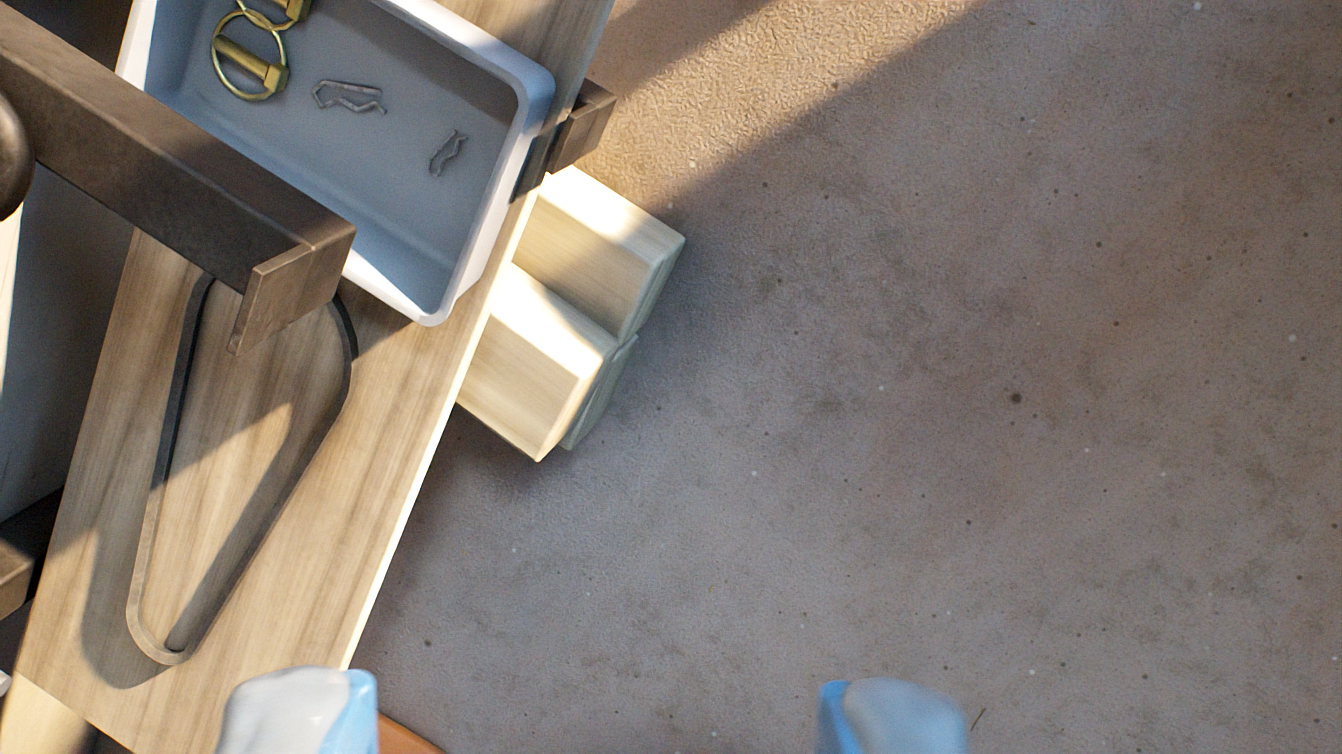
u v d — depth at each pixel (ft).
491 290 3.251
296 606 3.716
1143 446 3.937
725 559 4.469
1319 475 3.809
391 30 3.125
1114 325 3.863
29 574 3.994
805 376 4.197
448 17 3.004
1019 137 3.795
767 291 4.155
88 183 2.171
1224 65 3.581
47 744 5.177
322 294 2.191
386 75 3.162
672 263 4.161
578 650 4.753
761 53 3.950
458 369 3.340
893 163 3.924
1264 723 4.065
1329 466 3.793
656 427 4.407
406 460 3.465
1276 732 4.062
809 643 4.463
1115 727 4.216
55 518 4.149
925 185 3.914
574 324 3.950
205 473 3.680
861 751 0.420
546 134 3.089
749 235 4.121
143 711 4.012
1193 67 3.606
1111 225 3.787
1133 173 3.729
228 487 3.669
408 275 3.155
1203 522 3.947
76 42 3.261
